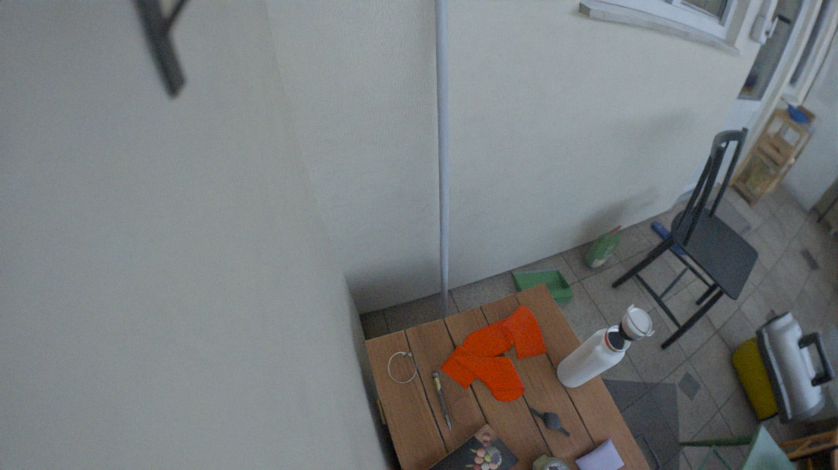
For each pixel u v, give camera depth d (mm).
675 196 1593
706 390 920
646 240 1520
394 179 780
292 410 189
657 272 1369
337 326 550
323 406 273
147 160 97
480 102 696
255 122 289
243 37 264
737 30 760
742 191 1829
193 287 118
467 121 725
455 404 591
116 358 57
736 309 1176
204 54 164
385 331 1176
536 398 596
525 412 575
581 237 1434
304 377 249
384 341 689
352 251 923
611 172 1113
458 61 602
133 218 83
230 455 94
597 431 531
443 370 642
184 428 75
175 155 122
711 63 840
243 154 236
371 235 901
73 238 51
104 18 61
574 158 967
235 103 228
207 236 145
